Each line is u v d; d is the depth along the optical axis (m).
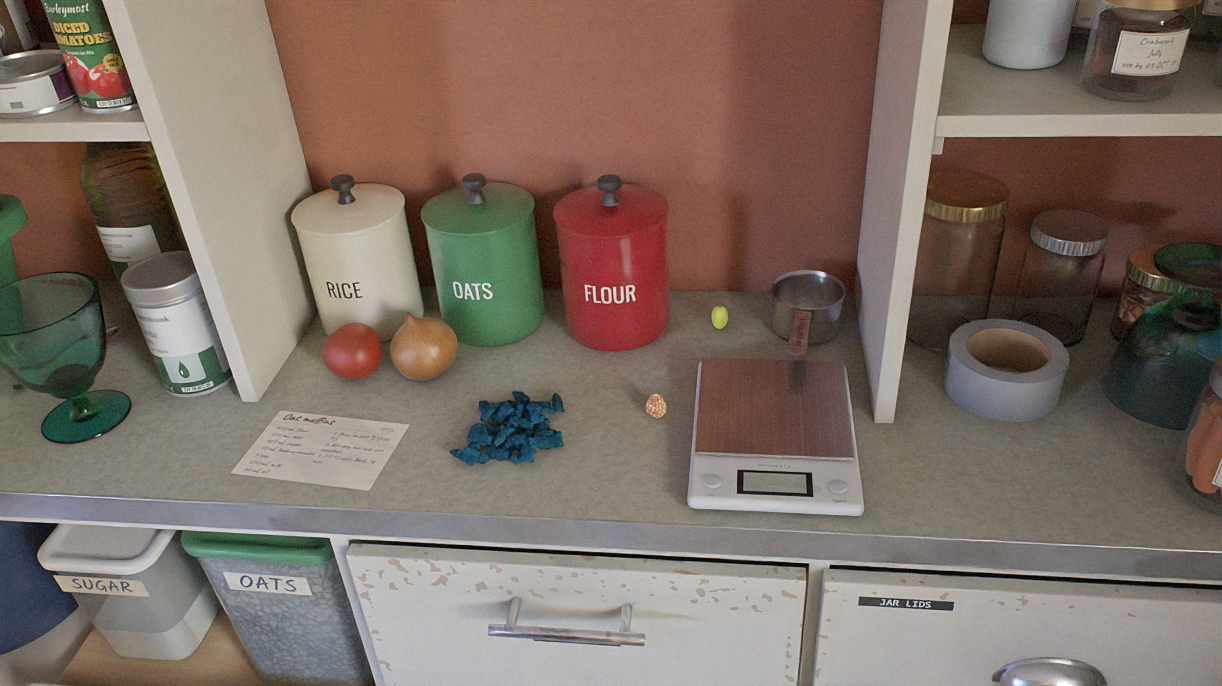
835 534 0.846
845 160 1.069
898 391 1.003
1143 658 0.892
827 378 0.991
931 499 0.873
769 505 0.858
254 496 0.929
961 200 0.968
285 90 1.097
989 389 0.942
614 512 0.883
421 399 1.039
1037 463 0.903
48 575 1.304
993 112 0.781
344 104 1.106
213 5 0.945
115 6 0.811
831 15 0.982
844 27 0.988
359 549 0.954
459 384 1.058
